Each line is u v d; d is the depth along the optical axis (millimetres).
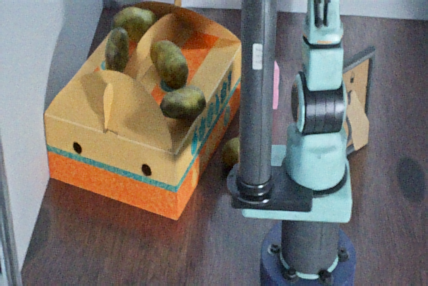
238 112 1808
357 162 1685
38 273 1455
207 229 1541
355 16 2113
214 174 1656
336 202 1299
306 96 1247
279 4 2120
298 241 1357
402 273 1458
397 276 1453
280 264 1405
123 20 1727
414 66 1946
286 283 1373
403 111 1814
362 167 1673
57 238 1521
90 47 2000
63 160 1611
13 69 1381
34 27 1501
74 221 1554
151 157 1516
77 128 1560
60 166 1621
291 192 1295
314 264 1370
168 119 1567
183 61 1620
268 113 1237
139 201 1575
